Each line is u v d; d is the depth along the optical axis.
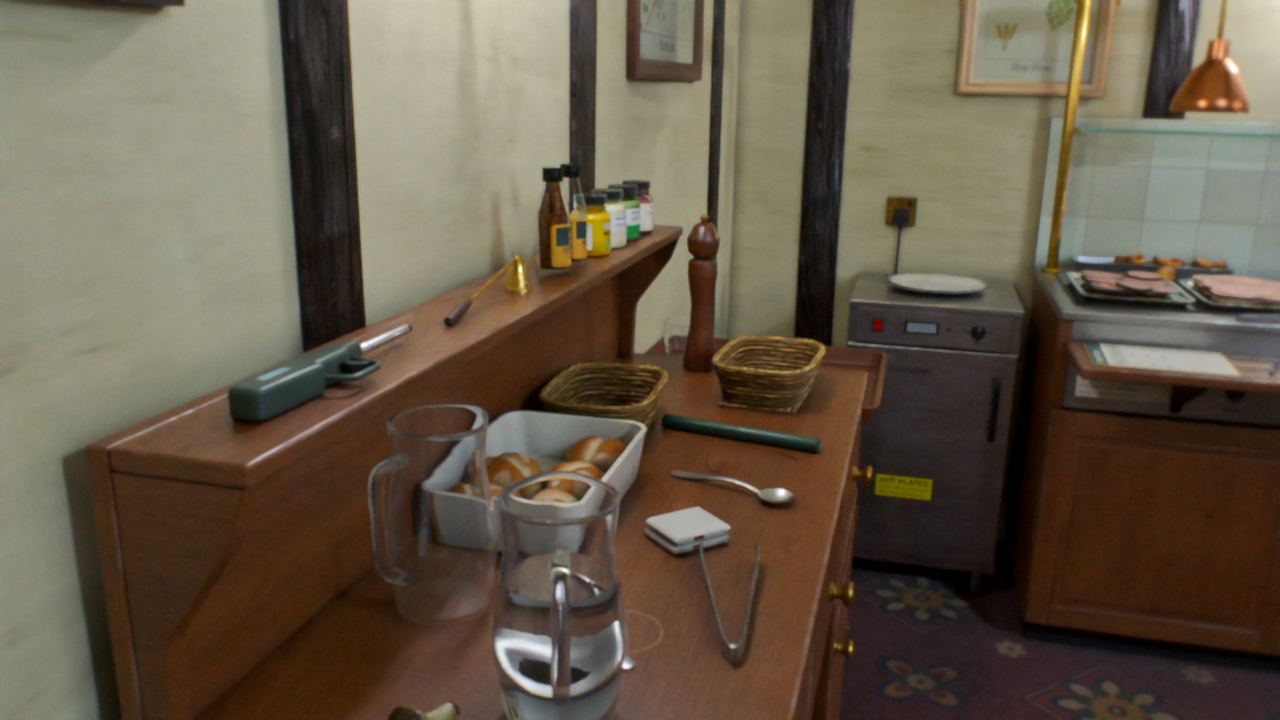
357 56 1.066
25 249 0.686
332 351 0.868
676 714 0.846
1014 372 2.721
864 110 3.107
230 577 0.859
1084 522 2.544
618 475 1.221
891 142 3.110
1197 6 2.800
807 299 3.287
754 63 3.157
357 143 1.081
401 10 1.145
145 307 0.800
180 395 0.848
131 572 0.735
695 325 1.851
